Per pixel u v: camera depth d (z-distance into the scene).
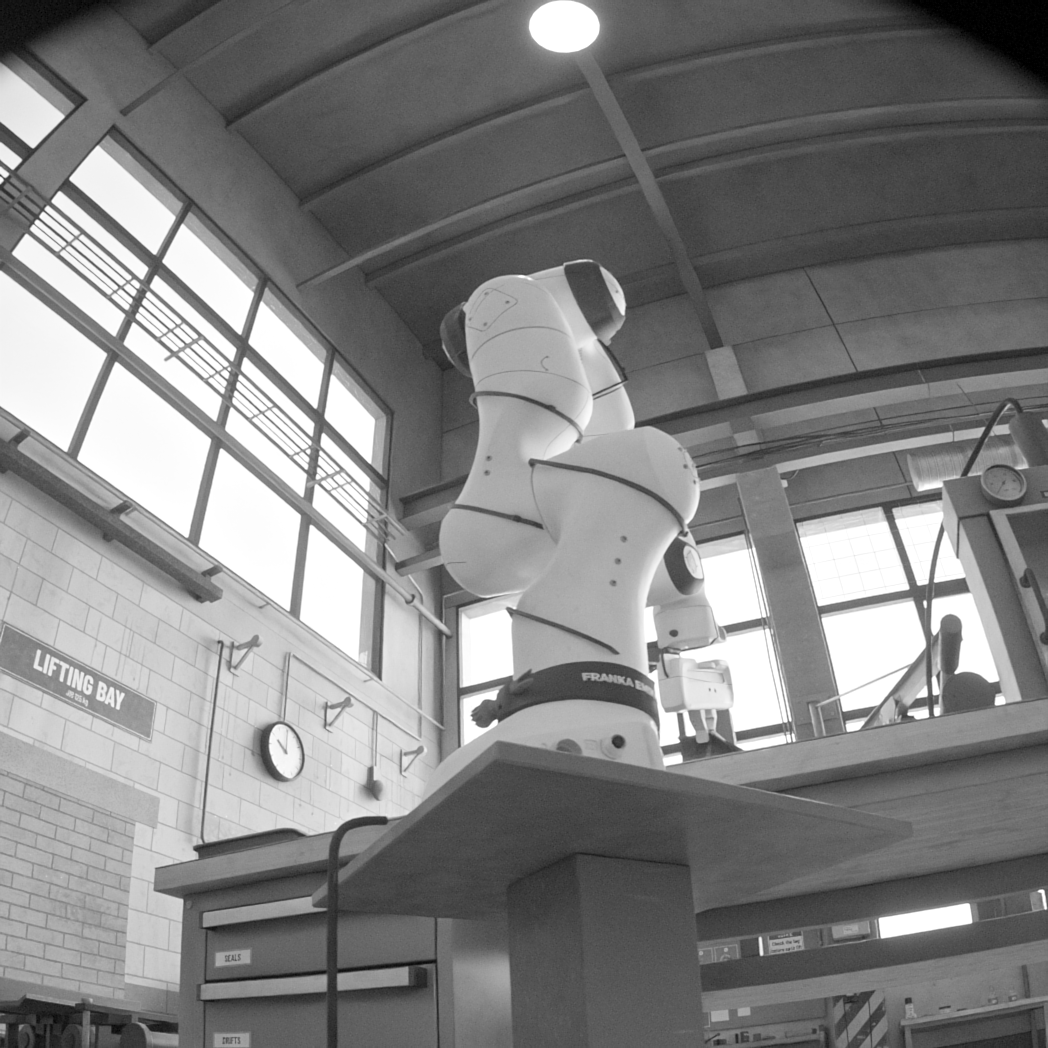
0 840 3.829
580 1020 0.529
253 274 6.718
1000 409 1.214
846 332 7.989
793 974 1.528
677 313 9.130
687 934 0.583
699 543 8.072
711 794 0.466
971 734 0.791
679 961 0.573
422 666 8.595
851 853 0.593
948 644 0.905
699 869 0.616
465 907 0.705
